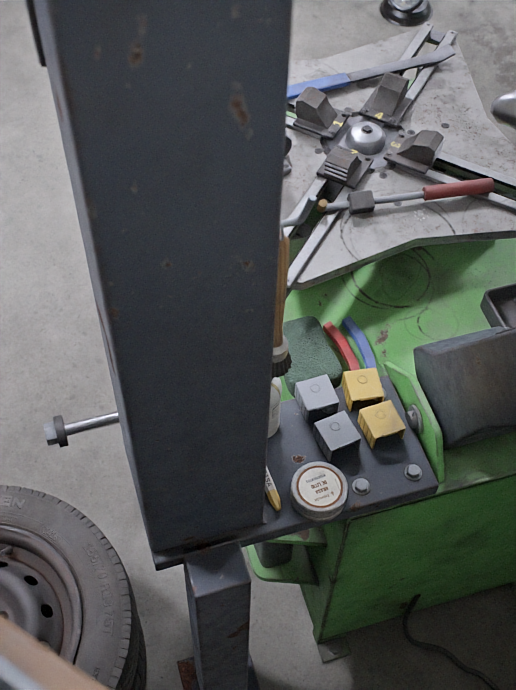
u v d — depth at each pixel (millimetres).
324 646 1791
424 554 1543
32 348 2190
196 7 583
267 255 804
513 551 1679
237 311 857
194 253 773
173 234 746
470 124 1608
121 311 806
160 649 1789
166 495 1118
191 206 726
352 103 1633
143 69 609
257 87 650
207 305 836
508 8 2997
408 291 1557
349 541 1388
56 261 2346
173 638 1802
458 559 1621
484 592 1869
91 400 2110
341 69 1686
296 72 1679
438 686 1761
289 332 1448
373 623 1787
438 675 1772
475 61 2840
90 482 1991
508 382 1093
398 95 1580
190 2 579
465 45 2884
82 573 1555
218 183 715
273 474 1320
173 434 1005
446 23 2946
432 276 1578
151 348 864
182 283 800
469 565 1669
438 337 1503
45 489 1979
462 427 1265
